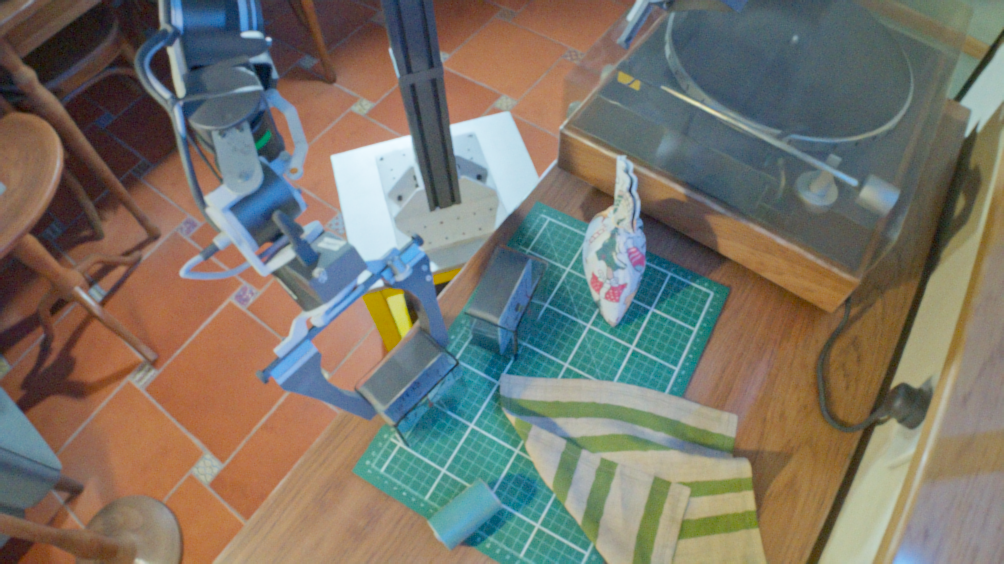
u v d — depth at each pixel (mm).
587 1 2137
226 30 526
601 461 555
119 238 1650
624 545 516
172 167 1778
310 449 570
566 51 2000
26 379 1433
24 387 1422
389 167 1129
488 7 2126
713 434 570
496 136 1177
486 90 1909
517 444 567
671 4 531
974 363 396
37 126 1112
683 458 533
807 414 578
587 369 604
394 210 1072
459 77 1942
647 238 685
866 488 519
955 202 719
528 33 2049
